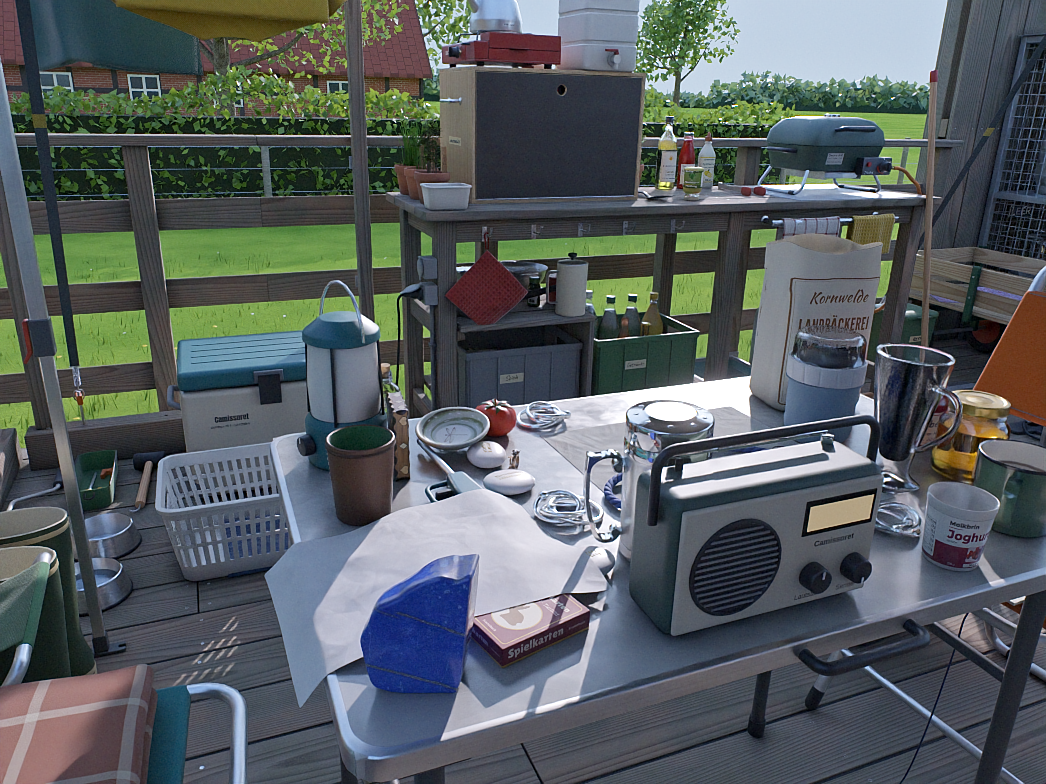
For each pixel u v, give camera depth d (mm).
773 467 695
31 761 761
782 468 694
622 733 1517
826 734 1528
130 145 2409
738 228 2733
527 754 1467
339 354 922
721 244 2769
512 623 667
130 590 1900
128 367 2690
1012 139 3901
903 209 2998
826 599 743
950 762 1470
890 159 2974
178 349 2405
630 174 2656
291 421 2347
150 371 2721
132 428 2562
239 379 2250
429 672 606
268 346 2440
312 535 829
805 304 1133
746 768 1445
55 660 1388
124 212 2537
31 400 2460
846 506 696
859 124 2931
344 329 920
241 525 1923
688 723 1546
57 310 2554
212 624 1798
